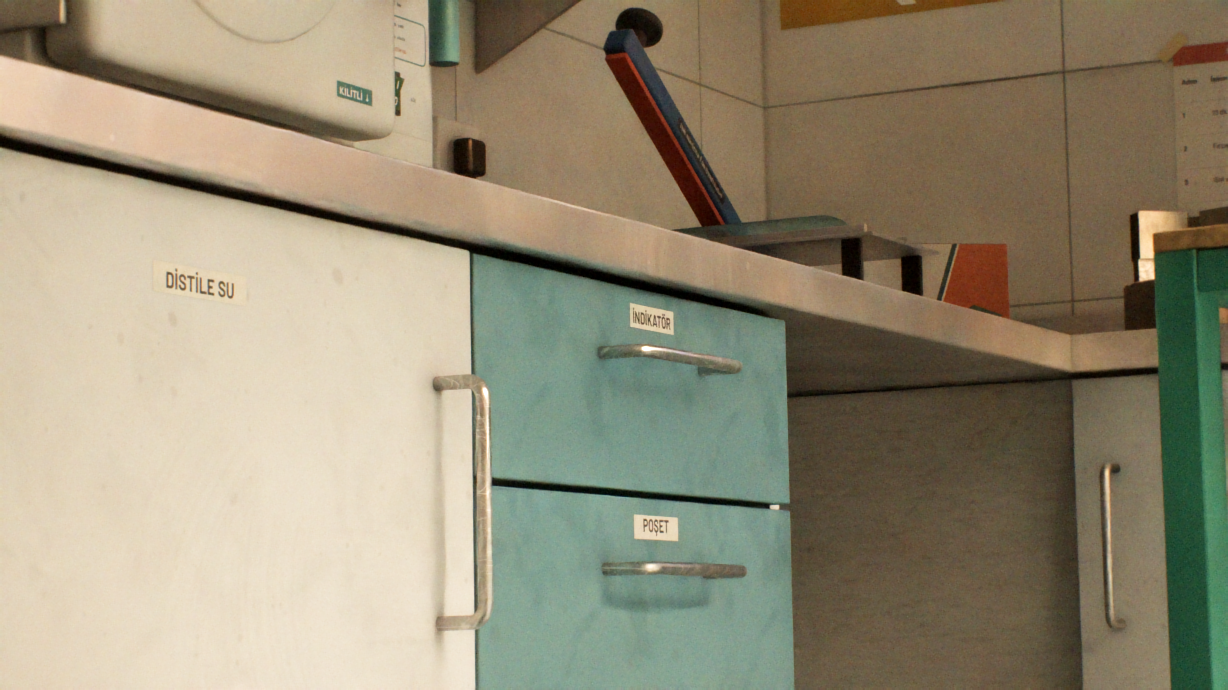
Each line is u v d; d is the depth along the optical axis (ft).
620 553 6.914
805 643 10.175
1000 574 9.851
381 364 6.048
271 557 5.649
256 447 5.632
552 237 6.585
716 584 7.355
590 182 11.271
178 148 5.358
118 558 5.229
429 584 6.152
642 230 6.980
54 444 5.094
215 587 5.481
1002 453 9.888
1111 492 9.621
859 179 12.481
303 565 5.744
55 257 5.133
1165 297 7.192
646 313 7.119
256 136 5.582
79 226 5.199
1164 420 7.167
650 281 7.099
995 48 12.235
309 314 5.826
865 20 12.538
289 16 6.045
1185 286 7.159
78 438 5.154
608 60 9.096
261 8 5.956
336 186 5.816
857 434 10.154
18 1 5.559
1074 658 9.698
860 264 8.610
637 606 6.971
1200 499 7.088
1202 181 11.739
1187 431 7.125
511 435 6.500
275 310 5.721
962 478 9.950
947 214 12.270
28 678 4.987
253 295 5.659
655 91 9.212
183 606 5.389
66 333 5.145
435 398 6.227
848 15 12.573
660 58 11.880
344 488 5.892
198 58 5.789
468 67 10.512
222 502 5.521
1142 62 11.919
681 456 7.233
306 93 6.121
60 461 5.105
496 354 6.467
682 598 7.183
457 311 6.333
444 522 6.223
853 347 8.717
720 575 7.094
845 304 8.024
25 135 4.996
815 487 10.212
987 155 12.207
